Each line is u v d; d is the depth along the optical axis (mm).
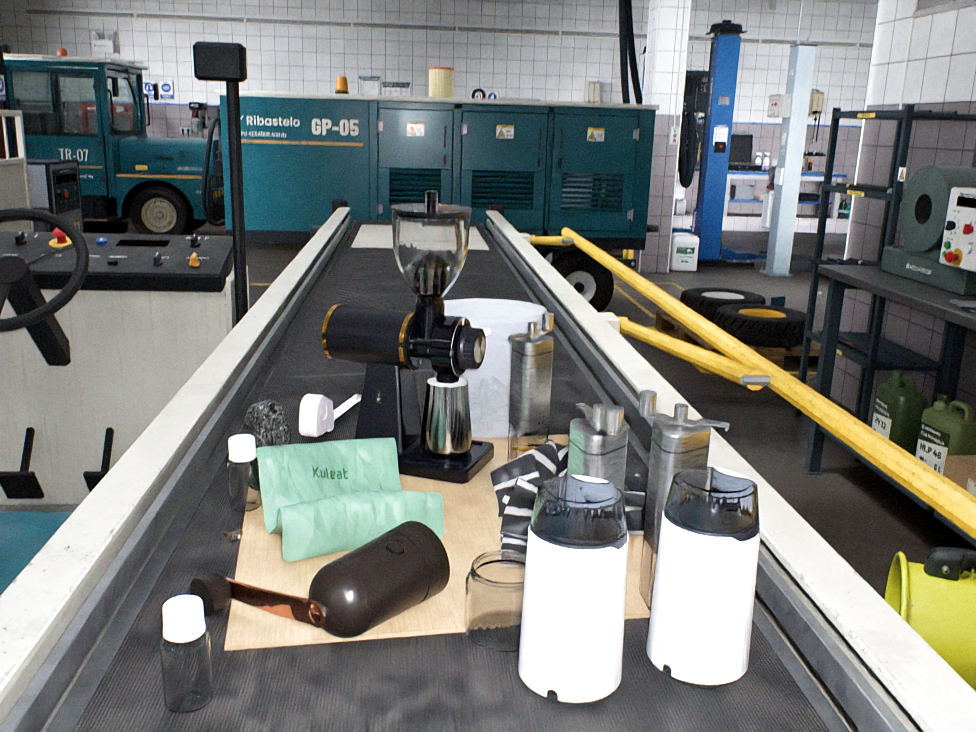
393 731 707
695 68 13564
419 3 13015
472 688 765
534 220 6403
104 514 955
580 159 6314
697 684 772
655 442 864
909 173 4279
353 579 800
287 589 908
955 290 3098
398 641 831
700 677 766
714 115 9447
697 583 748
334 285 2630
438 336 1175
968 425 3115
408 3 13003
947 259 3019
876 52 4593
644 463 1296
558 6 13176
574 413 1514
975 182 3136
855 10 13523
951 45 3955
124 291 2269
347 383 1647
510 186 6334
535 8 13158
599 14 13250
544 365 1194
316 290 2664
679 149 9084
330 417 1375
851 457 4102
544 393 1207
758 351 5531
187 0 12763
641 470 1269
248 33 12941
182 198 10180
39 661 838
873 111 3910
